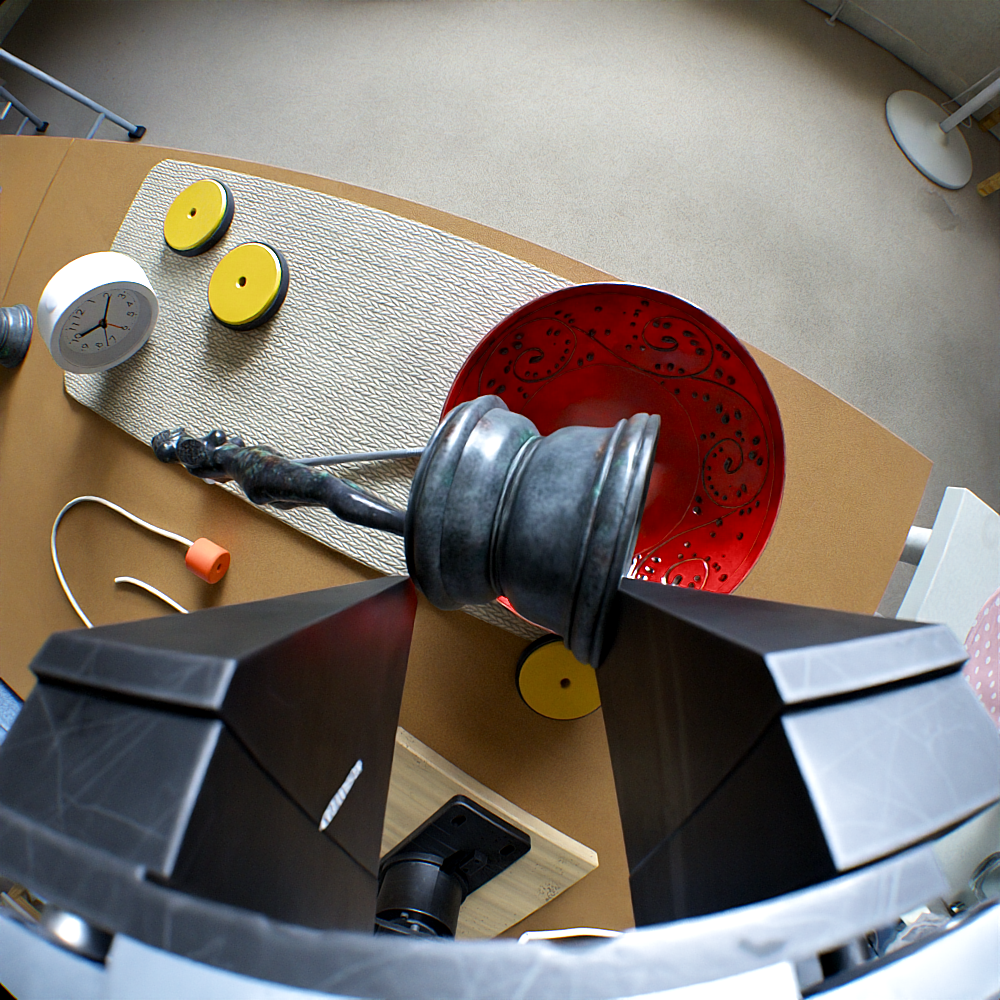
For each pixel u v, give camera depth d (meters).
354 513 0.135
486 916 0.321
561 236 1.002
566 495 0.101
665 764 0.059
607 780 0.324
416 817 0.314
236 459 0.152
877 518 0.300
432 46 0.965
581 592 0.096
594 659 0.103
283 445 0.310
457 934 0.325
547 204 0.997
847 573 0.304
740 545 0.247
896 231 0.952
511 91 0.972
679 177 0.976
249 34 0.972
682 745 0.054
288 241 0.299
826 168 0.949
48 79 0.665
